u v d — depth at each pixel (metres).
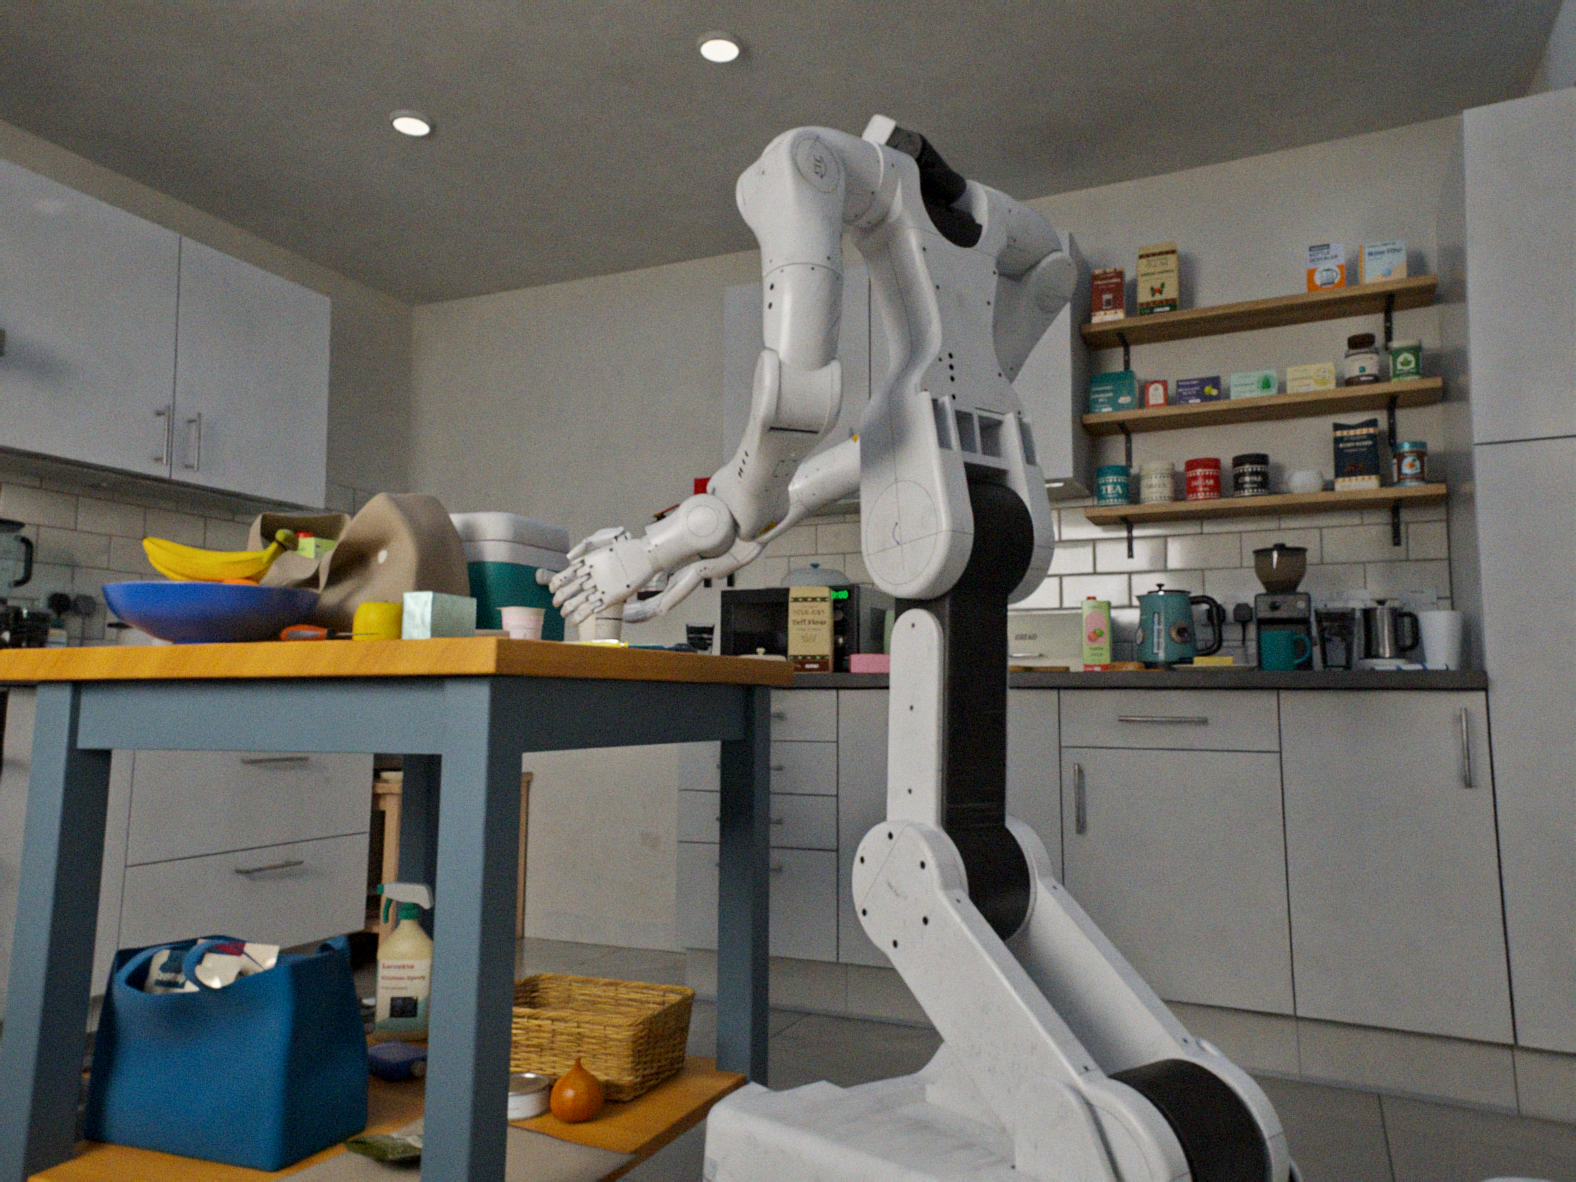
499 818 1.297
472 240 4.007
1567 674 2.477
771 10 2.686
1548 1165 2.241
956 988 1.269
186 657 1.443
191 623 1.566
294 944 3.319
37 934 1.541
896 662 1.429
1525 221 2.590
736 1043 1.856
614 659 1.466
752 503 1.511
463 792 1.290
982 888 1.341
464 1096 1.249
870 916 1.386
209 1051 1.575
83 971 1.573
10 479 3.243
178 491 3.500
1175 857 2.750
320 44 2.861
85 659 1.515
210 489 3.461
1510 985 2.485
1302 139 3.303
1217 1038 2.739
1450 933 2.517
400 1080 1.832
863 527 1.445
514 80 2.993
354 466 4.358
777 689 3.218
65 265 3.074
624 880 4.027
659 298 4.199
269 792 3.255
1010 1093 1.202
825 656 3.230
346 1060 1.610
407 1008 2.036
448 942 1.278
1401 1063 2.589
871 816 3.068
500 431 4.440
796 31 2.765
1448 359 2.977
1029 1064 1.185
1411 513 3.132
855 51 2.846
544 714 1.403
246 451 3.534
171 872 2.985
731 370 3.676
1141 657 3.056
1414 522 3.129
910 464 1.384
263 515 1.861
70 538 3.380
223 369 3.476
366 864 3.568
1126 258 3.516
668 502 4.102
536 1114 1.662
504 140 3.304
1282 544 2.991
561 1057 1.751
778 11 2.689
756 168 1.369
